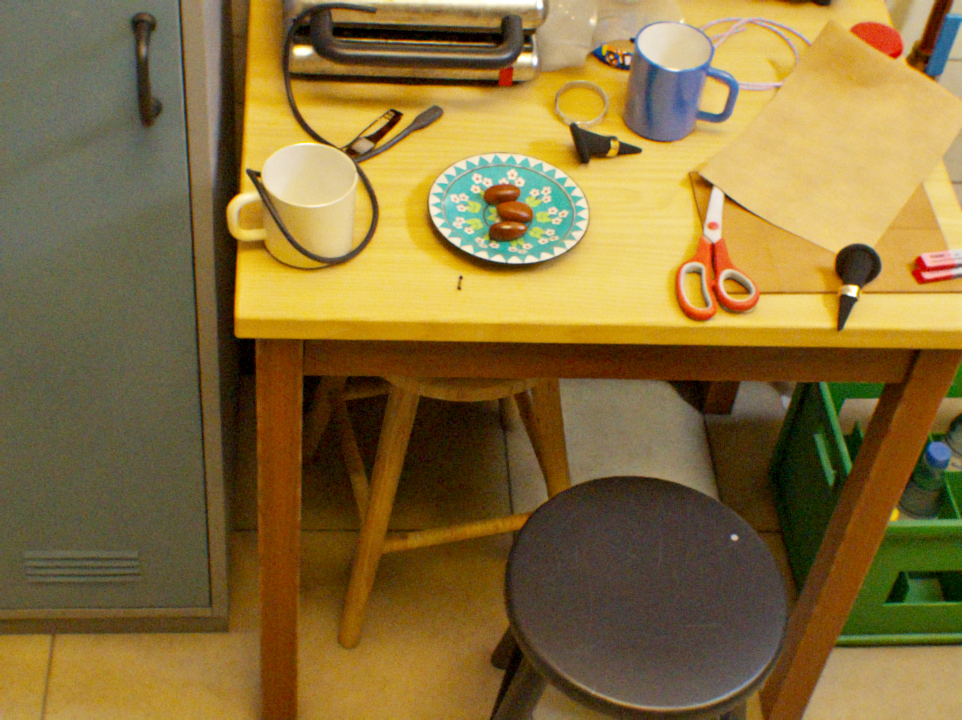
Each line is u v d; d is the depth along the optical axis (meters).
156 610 2.068
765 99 1.758
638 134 1.700
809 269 1.582
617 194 1.635
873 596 2.128
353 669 2.114
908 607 2.155
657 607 1.679
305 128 1.651
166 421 1.806
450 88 1.722
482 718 2.084
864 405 2.503
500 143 1.671
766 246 1.598
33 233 1.592
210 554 1.991
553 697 2.114
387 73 1.695
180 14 1.431
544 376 1.608
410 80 1.725
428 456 2.358
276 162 1.517
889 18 1.879
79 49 1.439
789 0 1.882
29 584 2.009
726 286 1.556
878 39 1.741
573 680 1.610
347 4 1.612
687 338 1.540
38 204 1.565
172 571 2.010
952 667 2.204
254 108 1.671
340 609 2.172
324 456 2.340
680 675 1.626
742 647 1.654
